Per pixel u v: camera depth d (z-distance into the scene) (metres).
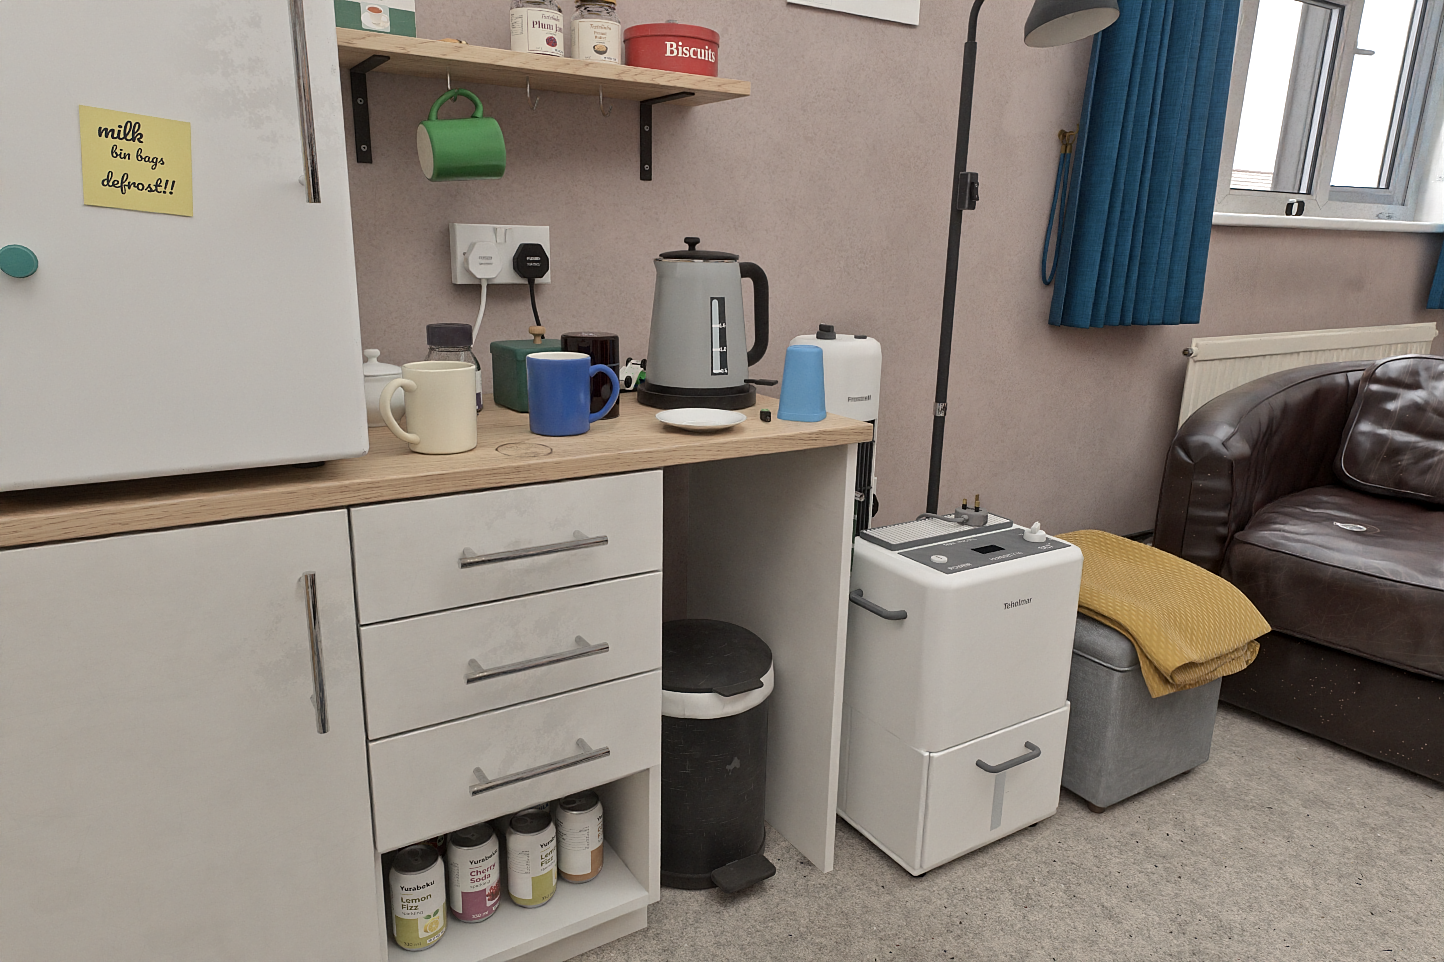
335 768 1.003
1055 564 1.455
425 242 1.389
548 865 1.258
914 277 1.912
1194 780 1.774
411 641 1.015
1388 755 1.791
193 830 0.940
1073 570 1.481
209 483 0.921
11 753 0.843
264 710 0.950
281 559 0.926
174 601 0.884
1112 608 1.578
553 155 1.462
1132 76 1.980
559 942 1.286
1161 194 2.098
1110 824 1.632
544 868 1.254
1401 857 1.570
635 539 1.137
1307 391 2.304
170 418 0.842
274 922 1.006
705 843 1.424
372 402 1.175
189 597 0.890
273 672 0.946
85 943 0.911
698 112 1.576
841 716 1.427
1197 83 2.064
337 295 0.891
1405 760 1.770
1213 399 2.216
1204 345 2.353
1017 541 1.505
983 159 1.939
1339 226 2.660
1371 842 1.606
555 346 1.319
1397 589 1.699
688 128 1.573
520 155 1.435
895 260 1.875
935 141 1.861
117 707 0.879
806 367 1.288
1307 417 2.316
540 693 1.115
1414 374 2.193
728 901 1.419
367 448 0.940
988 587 1.380
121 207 0.788
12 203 0.752
